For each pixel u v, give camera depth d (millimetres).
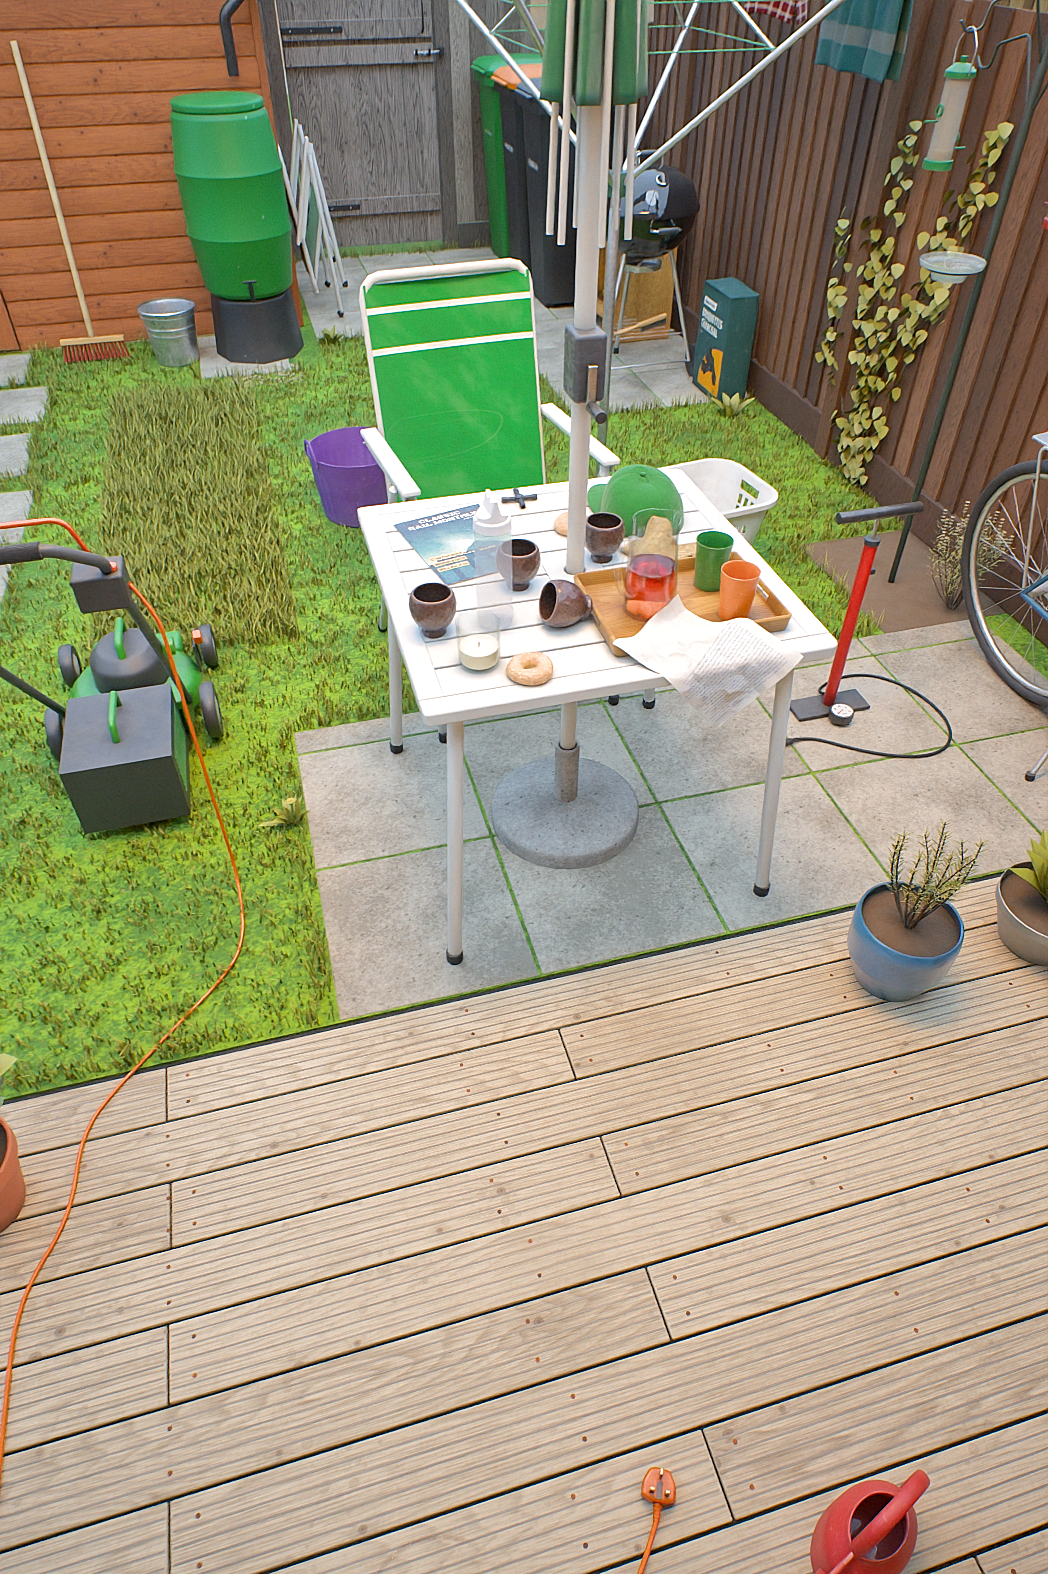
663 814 2516
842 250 3687
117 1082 1946
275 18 5495
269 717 2815
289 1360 1577
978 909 2276
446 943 2204
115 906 2275
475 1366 1570
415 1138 1858
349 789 2584
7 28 4237
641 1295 1649
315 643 3052
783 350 4270
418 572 2013
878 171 3409
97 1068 1974
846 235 3687
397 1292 1653
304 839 2442
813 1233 1726
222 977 2126
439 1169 1813
